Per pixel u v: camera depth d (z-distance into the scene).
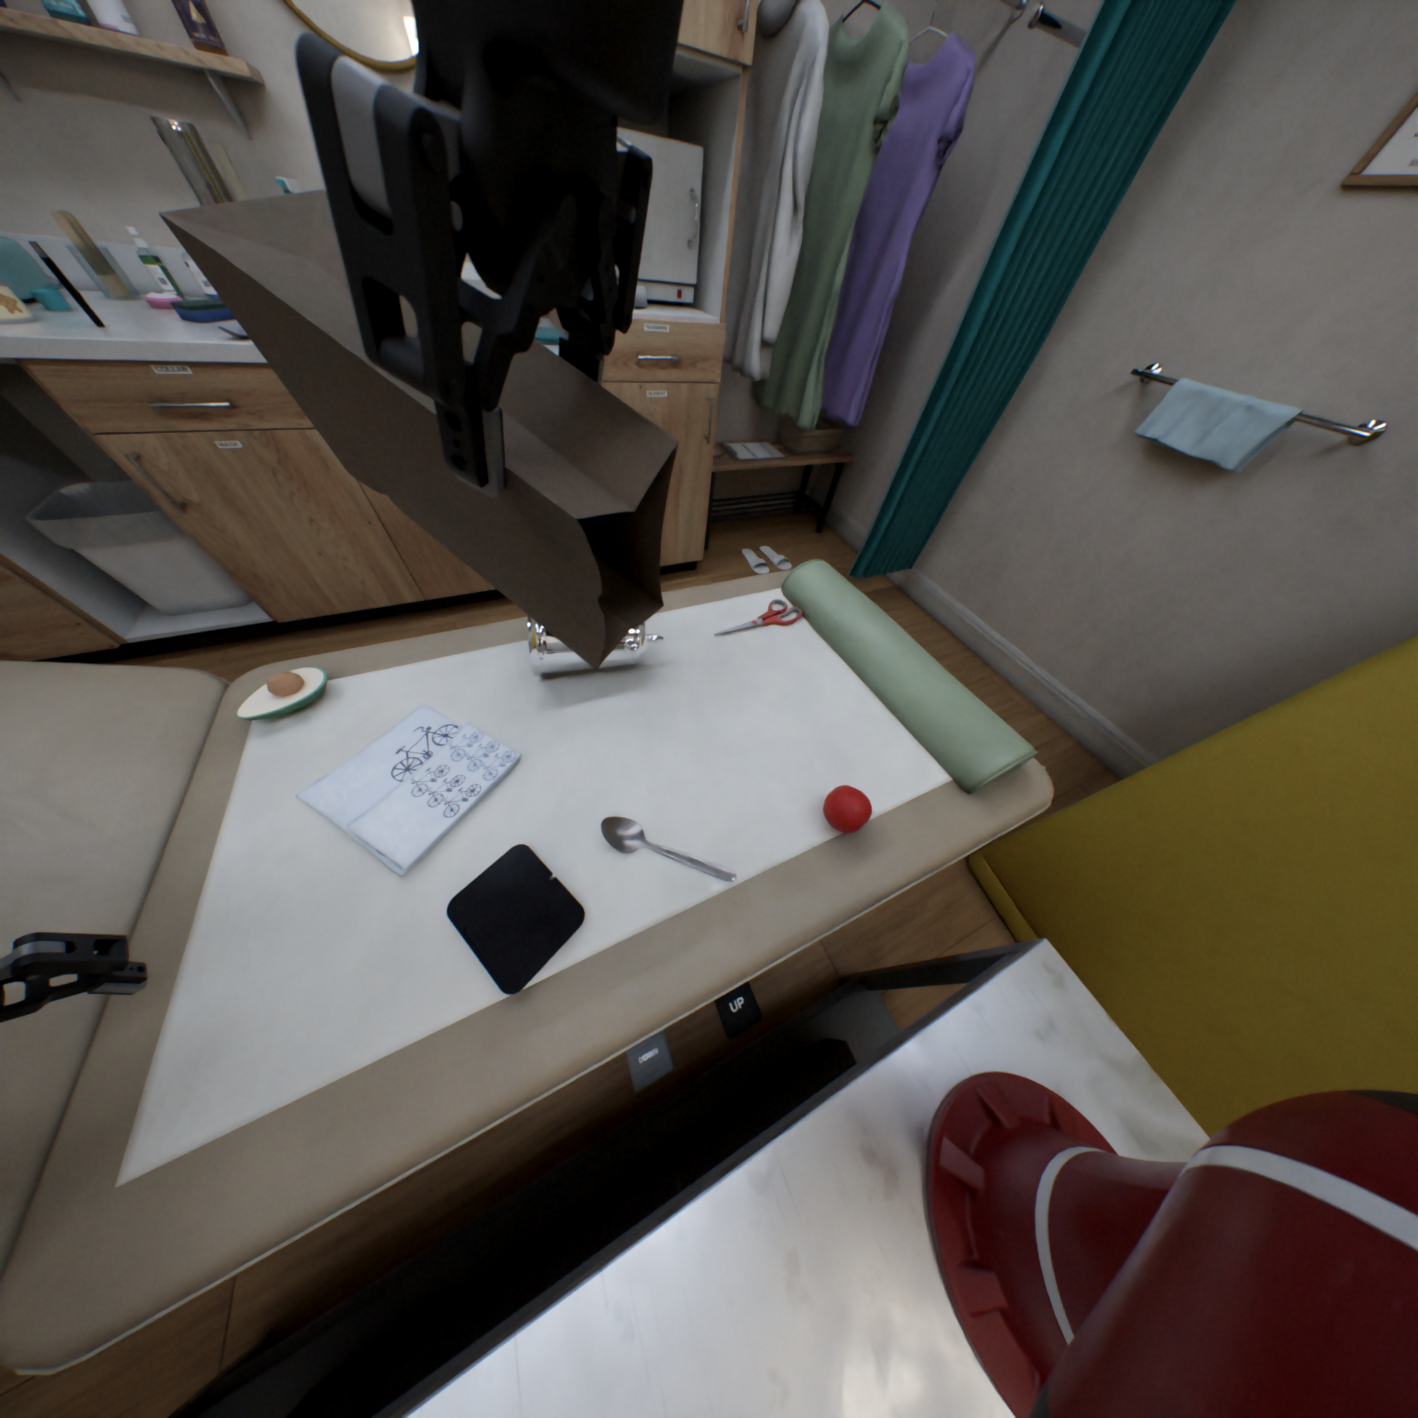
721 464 1.918
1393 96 0.806
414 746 0.552
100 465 1.331
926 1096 0.385
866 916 1.103
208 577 1.342
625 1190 0.605
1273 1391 0.106
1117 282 1.204
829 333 1.523
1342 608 1.005
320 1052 0.358
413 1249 0.687
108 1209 0.295
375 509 1.306
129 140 0.991
